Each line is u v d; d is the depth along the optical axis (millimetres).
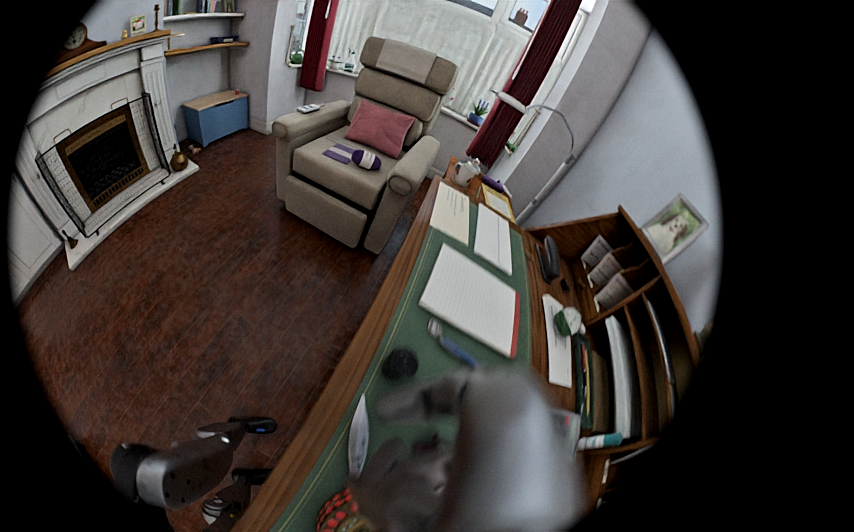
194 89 1356
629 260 326
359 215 1009
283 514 87
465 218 491
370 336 258
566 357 287
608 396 218
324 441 161
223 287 904
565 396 230
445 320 298
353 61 1656
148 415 391
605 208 585
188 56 1064
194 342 693
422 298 307
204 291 855
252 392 656
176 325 701
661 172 267
